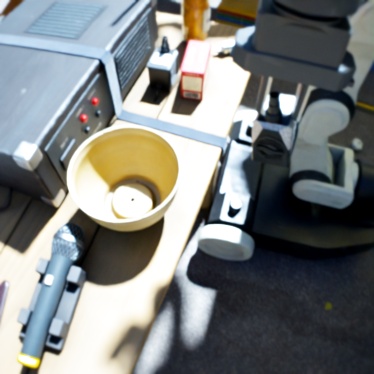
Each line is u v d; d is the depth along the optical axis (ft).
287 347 3.622
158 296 1.649
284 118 1.207
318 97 2.552
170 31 2.692
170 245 1.780
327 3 0.742
